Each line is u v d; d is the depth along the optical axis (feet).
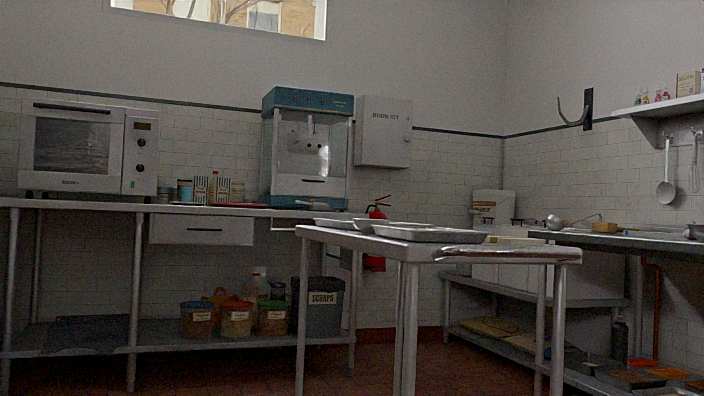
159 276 10.528
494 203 12.070
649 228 8.972
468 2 13.010
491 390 9.242
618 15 10.174
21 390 8.227
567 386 9.657
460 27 12.929
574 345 10.795
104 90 10.204
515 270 10.257
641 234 7.908
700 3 8.633
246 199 10.076
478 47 13.102
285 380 9.273
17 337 8.566
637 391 7.047
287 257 11.421
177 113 10.661
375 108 11.611
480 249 3.009
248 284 10.481
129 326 8.369
